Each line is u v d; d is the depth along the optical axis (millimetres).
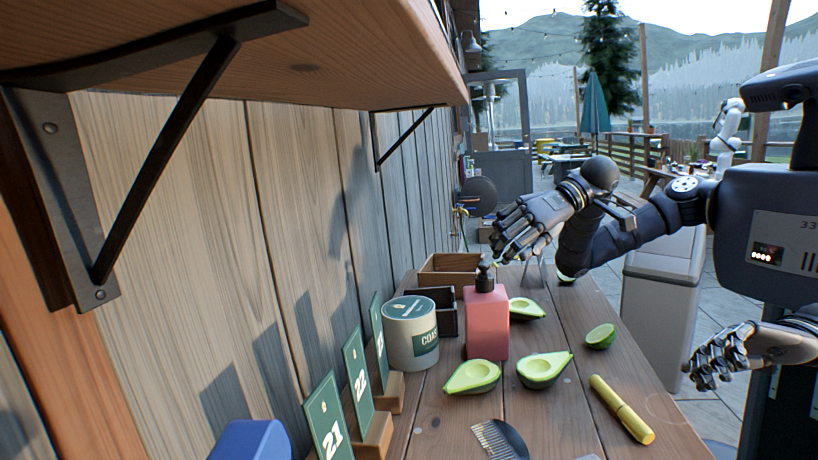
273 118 525
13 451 199
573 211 605
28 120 186
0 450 194
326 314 670
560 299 858
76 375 222
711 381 382
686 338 1468
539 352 662
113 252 205
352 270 816
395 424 521
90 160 247
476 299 637
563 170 6968
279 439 175
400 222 1290
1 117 194
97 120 252
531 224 574
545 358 585
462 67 7463
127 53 155
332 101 571
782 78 547
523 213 586
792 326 419
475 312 632
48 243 212
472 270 1050
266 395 458
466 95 848
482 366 595
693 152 4785
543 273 958
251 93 372
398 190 1287
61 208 200
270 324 489
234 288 421
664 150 5678
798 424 750
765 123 3296
